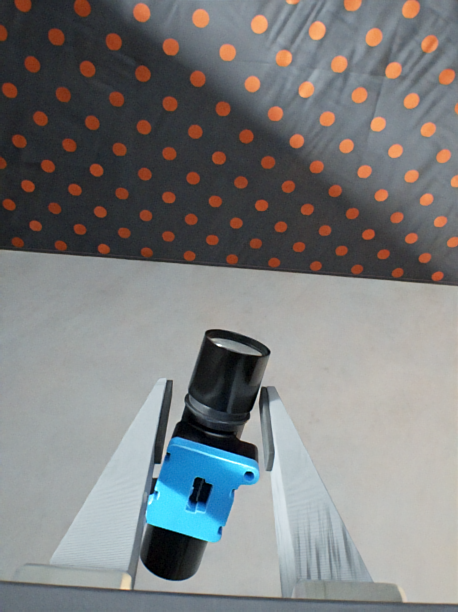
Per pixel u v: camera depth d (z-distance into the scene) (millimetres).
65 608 65
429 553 454
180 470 140
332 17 528
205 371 149
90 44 549
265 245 730
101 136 621
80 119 607
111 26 537
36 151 635
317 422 556
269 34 540
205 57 557
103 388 564
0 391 547
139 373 586
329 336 663
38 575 89
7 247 737
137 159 642
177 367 598
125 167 649
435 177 652
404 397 594
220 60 559
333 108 594
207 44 548
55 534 437
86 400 550
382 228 707
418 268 754
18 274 701
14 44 549
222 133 617
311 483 122
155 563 161
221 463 139
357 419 564
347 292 738
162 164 646
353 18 528
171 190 671
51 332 622
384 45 546
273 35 541
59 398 548
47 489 468
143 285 707
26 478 474
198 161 643
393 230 709
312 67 563
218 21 532
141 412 143
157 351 615
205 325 657
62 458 494
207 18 530
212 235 719
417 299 741
